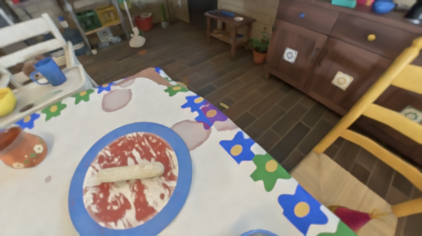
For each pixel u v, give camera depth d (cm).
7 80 66.3
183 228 26.1
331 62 109.4
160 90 50.4
